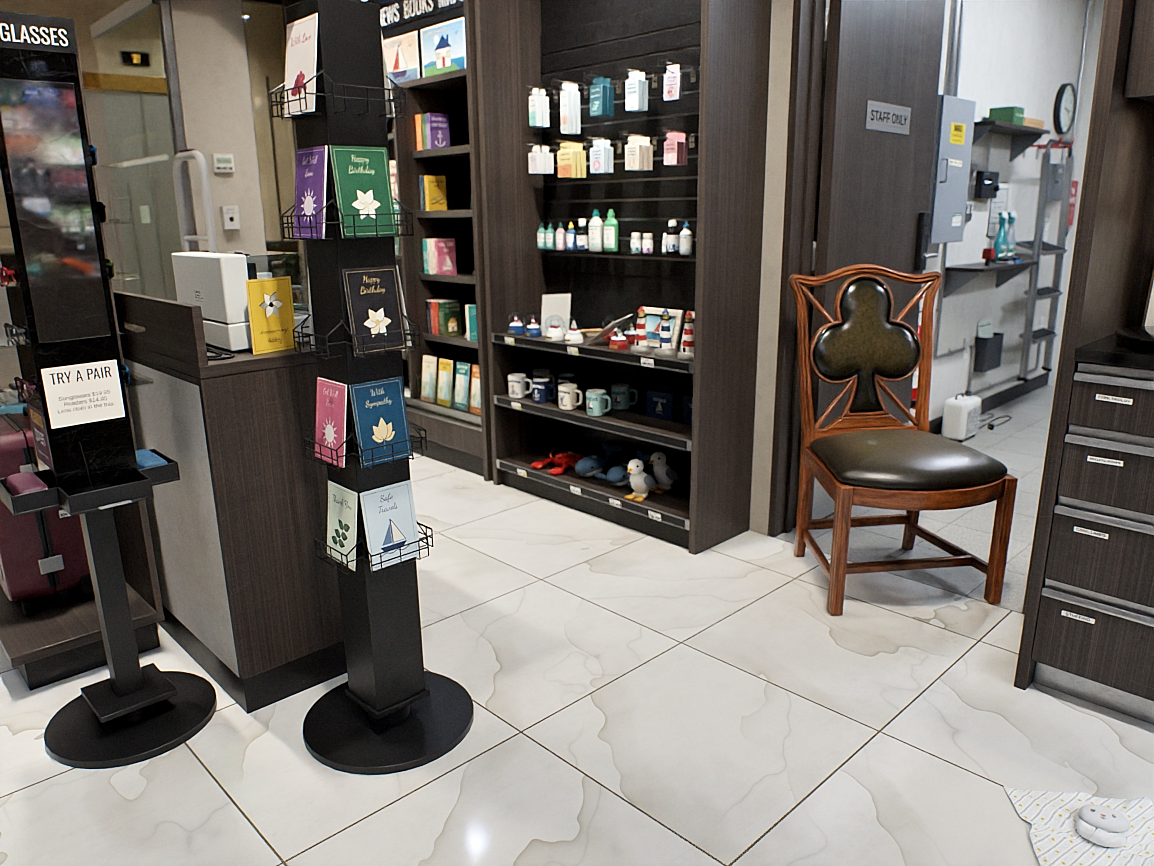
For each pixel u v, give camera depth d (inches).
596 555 120.23
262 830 67.09
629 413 133.45
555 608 104.43
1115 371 73.72
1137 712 79.16
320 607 86.59
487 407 150.21
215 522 78.29
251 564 80.38
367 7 63.79
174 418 81.22
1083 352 74.35
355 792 71.53
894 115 124.44
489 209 138.77
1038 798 68.52
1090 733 77.39
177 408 79.96
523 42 137.18
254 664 82.52
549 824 67.48
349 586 76.17
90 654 90.89
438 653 94.16
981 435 178.91
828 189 115.12
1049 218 205.52
